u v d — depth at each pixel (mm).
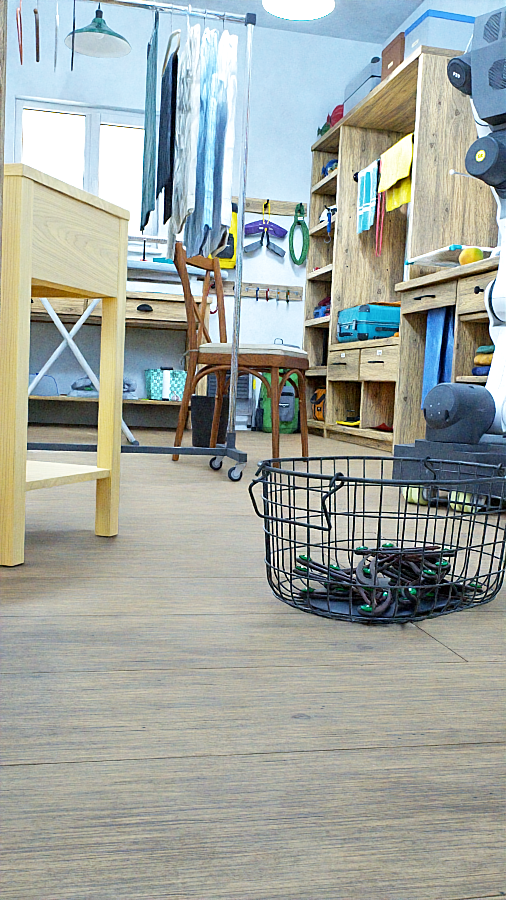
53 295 1786
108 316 1735
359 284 5782
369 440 5078
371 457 1525
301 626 1176
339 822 647
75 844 599
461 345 3828
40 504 2184
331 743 791
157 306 5531
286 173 6308
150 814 645
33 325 6020
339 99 6344
